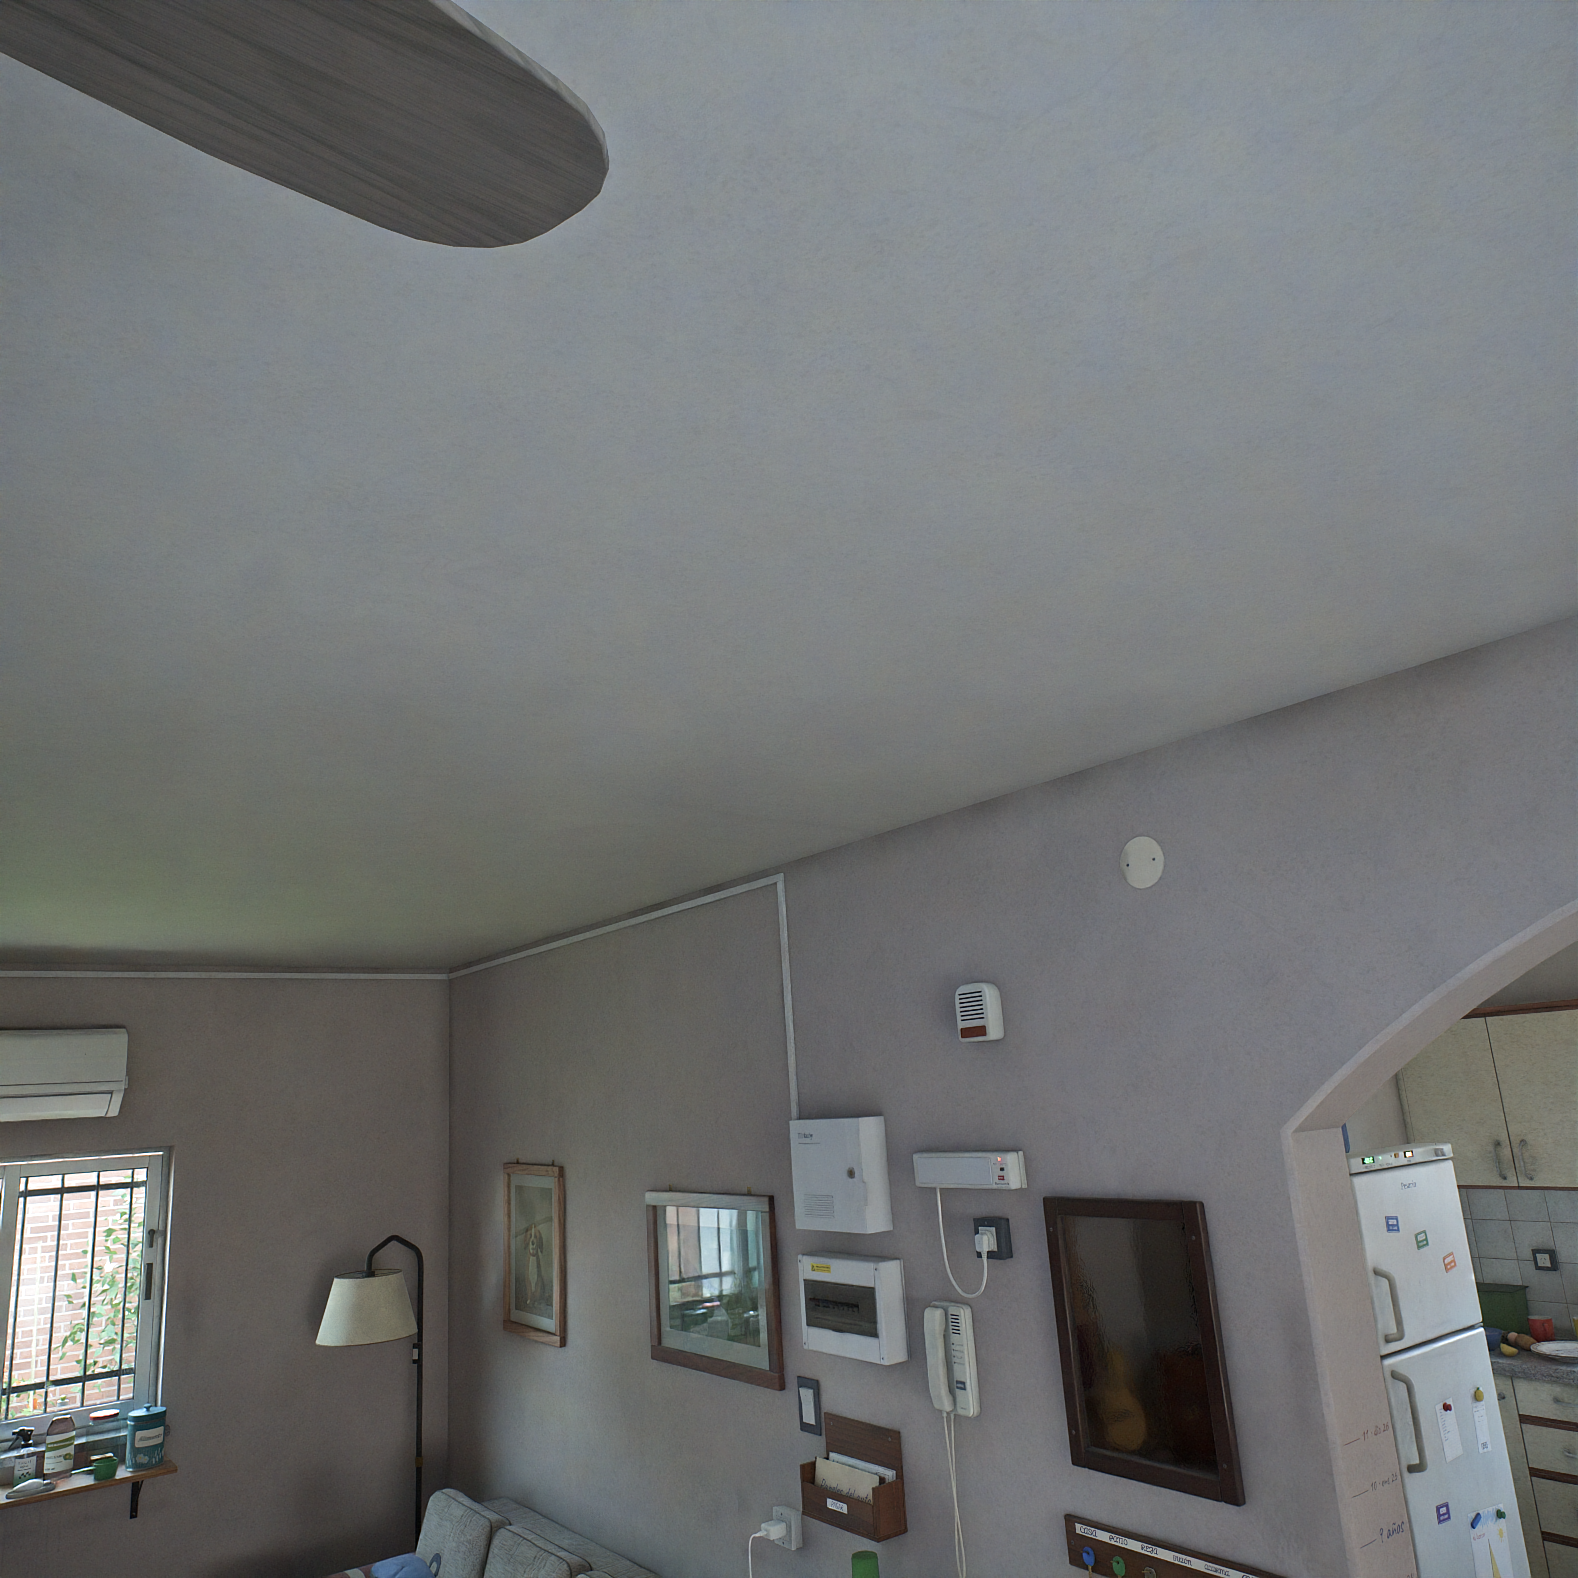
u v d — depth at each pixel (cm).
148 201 80.7
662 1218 352.5
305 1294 441.9
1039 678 187.7
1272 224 89.8
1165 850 227.4
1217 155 82.7
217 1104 439.4
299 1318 438.9
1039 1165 244.1
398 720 188.2
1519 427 121.3
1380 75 76.8
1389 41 74.3
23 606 140.1
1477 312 102.0
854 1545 276.4
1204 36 73.1
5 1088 386.0
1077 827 244.7
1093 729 217.0
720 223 86.1
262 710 179.8
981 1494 248.0
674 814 260.6
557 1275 397.3
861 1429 277.1
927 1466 260.7
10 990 410.3
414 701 180.1
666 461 117.4
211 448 110.2
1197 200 86.8
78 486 115.2
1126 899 233.4
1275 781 210.7
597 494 122.9
